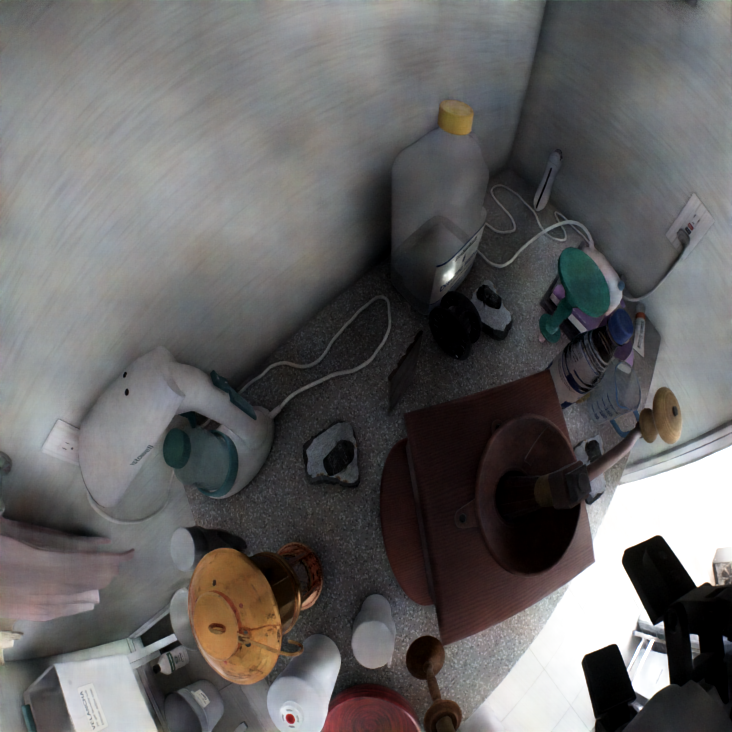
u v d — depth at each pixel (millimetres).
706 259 255
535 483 179
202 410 264
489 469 231
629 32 197
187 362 351
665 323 411
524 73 431
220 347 387
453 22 269
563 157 497
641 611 775
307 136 281
